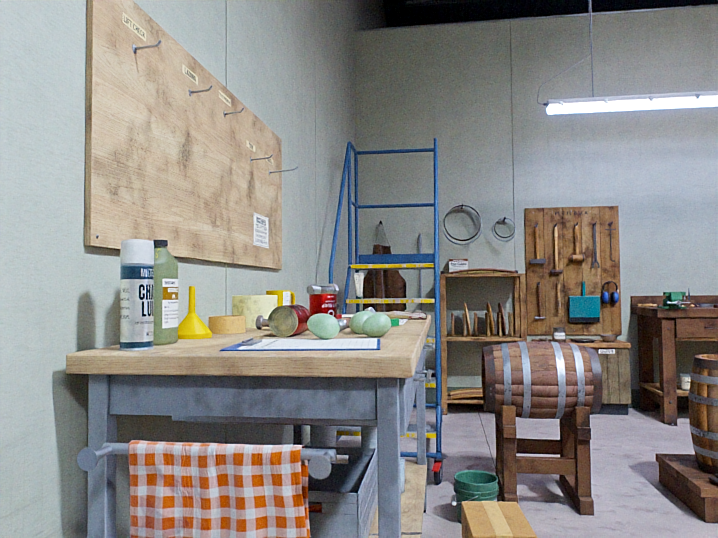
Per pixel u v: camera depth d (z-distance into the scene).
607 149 4.974
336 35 4.374
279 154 2.706
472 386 5.054
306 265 3.292
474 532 1.676
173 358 1.098
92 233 1.245
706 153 4.863
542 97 5.066
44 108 1.126
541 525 2.481
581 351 2.761
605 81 4.998
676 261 4.863
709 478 2.558
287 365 1.068
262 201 2.437
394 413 1.067
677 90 4.914
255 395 1.114
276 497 0.976
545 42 5.081
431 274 5.140
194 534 0.994
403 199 5.200
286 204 2.884
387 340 1.357
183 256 1.683
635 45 4.975
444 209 5.146
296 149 3.101
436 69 5.203
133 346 1.173
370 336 1.437
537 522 2.513
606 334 4.897
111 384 1.155
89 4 1.261
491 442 3.828
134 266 1.179
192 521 0.996
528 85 5.087
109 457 1.153
